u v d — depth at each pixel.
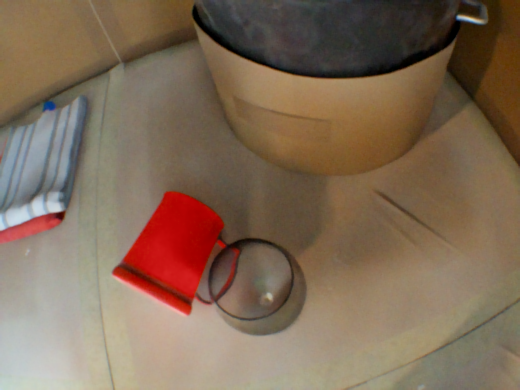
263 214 0.379
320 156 0.361
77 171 0.452
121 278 0.259
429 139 0.406
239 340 0.308
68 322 0.329
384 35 0.216
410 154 0.397
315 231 0.361
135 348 0.310
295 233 0.362
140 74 0.553
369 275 0.327
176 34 0.568
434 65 0.259
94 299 0.343
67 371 0.294
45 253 0.383
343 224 0.361
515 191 0.348
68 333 0.321
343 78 0.260
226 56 0.285
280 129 0.335
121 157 0.452
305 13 0.207
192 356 0.303
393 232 0.348
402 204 0.364
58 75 0.540
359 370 0.277
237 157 0.424
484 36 0.349
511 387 0.224
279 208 0.380
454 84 0.456
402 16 0.200
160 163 0.435
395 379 0.265
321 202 0.378
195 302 0.334
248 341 0.307
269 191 0.393
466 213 0.345
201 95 0.495
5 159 0.455
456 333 0.277
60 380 0.286
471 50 0.394
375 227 0.354
